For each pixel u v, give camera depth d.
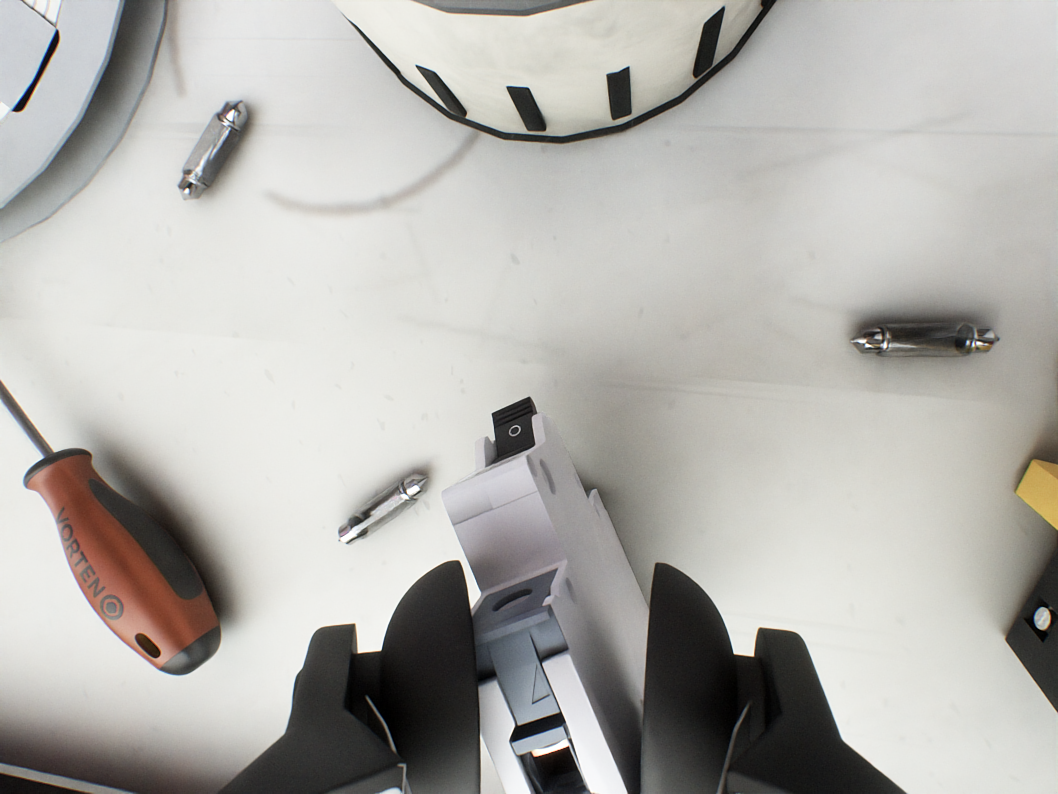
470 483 0.110
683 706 0.081
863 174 0.157
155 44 0.185
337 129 0.179
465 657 0.082
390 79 0.176
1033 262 0.151
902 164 0.155
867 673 0.164
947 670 0.161
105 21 0.172
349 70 0.177
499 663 0.089
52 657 0.207
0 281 0.201
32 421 0.203
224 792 0.059
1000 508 0.156
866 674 0.164
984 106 0.151
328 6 0.177
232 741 0.198
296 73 0.180
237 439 0.191
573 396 0.172
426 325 0.178
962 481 0.157
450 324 0.177
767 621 0.167
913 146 0.154
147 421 0.196
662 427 0.169
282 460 0.189
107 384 0.197
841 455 0.162
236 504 0.192
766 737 0.069
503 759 0.089
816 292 0.160
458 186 0.174
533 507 0.107
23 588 0.208
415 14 0.116
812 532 0.164
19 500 0.206
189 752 0.201
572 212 0.169
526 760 0.091
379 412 0.182
